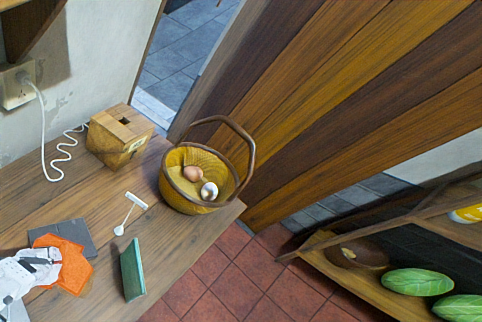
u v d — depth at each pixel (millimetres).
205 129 1374
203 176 620
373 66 866
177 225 583
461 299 1097
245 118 1179
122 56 620
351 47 876
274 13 952
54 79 543
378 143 936
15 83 453
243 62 1074
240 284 1375
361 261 1245
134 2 518
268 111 1096
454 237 923
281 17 945
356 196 1216
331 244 1159
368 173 988
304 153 1082
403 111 872
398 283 1148
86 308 507
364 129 939
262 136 1165
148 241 565
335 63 910
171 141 1661
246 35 1051
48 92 566
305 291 1366
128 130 551
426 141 876
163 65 2191
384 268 1255
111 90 709
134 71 702
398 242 1223
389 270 1251
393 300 1190
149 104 1956
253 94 1104
